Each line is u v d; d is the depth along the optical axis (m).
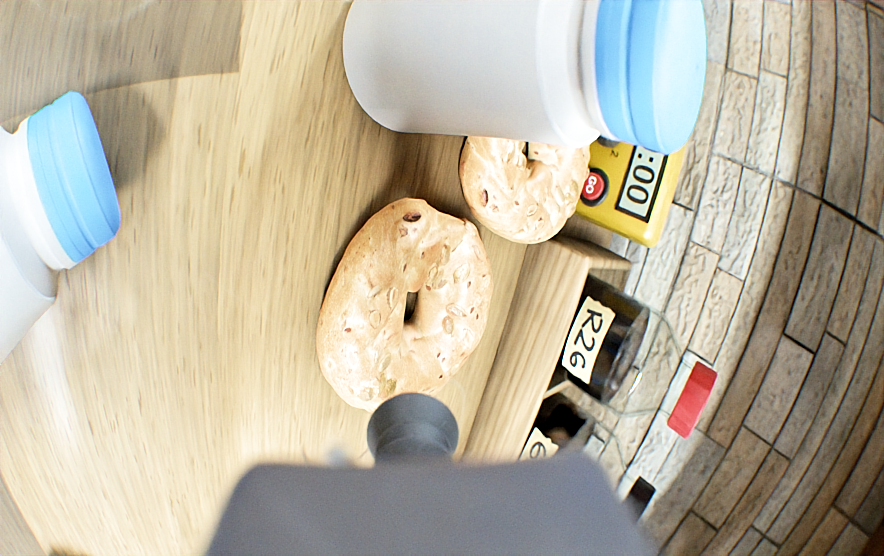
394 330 0.148
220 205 0.109
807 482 0.175
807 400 0.186
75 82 0.062
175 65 0.082
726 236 0.253
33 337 0.072
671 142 0.062
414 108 0.107
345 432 0.187
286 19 0.099
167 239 0.100
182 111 0.089
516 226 0.175
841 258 0.162
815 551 0.150
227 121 0.100
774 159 0.209
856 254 0.150
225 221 0.112
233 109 0.100
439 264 0.155
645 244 0.207
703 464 0.263
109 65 0.068
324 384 0.166
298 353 0.151
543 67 0.068
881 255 0.129
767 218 0.220
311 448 0.175
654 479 0.302
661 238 0.299
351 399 0.146
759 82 0.209
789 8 0.164
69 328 0.082
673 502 0.283
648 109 0.057
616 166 0.211
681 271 0.288
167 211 0.097
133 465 0.111
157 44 0.076
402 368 0.158
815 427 0.178
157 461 0.119
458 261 0.159
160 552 0.130
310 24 0.104
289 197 0.125
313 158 0.125
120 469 0.107
